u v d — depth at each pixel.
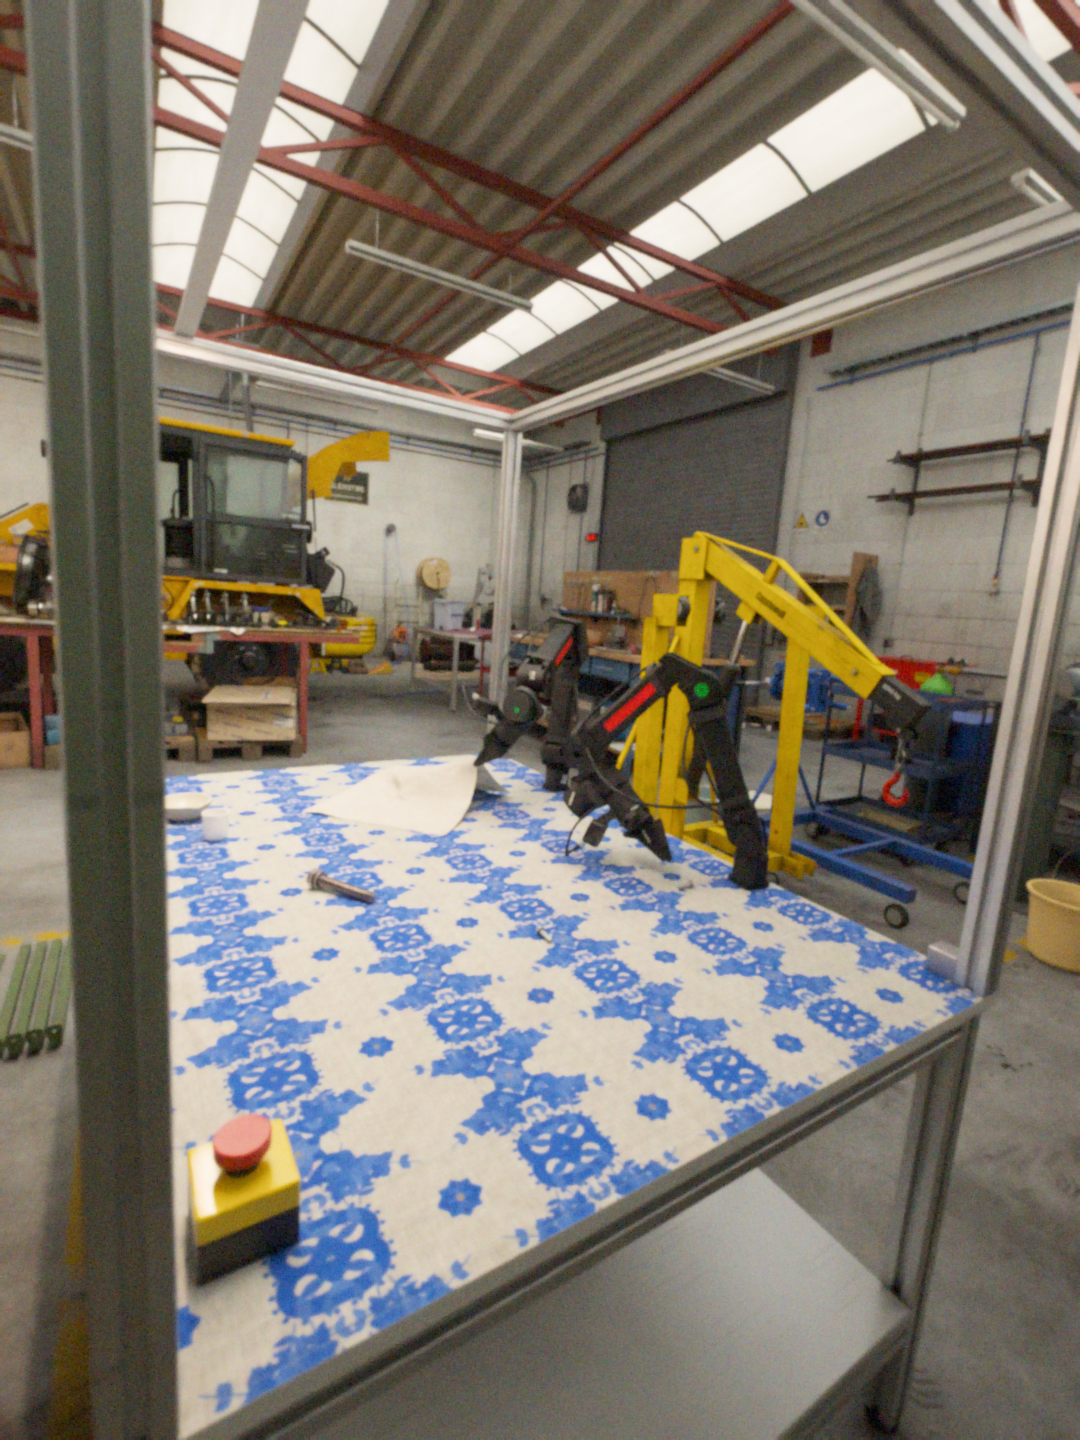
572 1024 0.771
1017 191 5.023
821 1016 0.821
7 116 5.135
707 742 1.169
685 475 9.310
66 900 2.451
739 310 6.748
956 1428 1.022
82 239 0.267
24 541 3.902
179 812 1.292
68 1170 1.354
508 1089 0.662
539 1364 0.860
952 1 0.520
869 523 7.043
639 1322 0.919
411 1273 0.477
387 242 6.399
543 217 4.883
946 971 0.928
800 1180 1.454
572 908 1.064
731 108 4.480
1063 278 5.537
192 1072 0.655
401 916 0.998
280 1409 0.408
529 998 0.815
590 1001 0.818
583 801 1.237
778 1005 0.837
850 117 5.024
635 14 3.750
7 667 5.185
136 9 0.263
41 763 4.010
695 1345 0.895
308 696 7.279
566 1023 0.772
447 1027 0.750
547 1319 0.914
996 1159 1.550
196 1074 0.653
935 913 2.863
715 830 3.147
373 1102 0.633
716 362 1.276
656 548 9.829
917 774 3.321
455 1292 0.469
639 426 9.854
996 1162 1.541
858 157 5.291
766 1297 0.965
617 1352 0.880
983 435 6.084
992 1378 1.094
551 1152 0.590
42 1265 1.167
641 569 10.130
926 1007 0.856
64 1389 0.993
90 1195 0.329
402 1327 0.449
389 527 11.654
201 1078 0.648
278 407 10.408
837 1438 0.999
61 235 0.263
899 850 3.203
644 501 10.060
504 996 0.816
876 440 6.958
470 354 10.551
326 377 1.613
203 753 4.367
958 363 6.251
